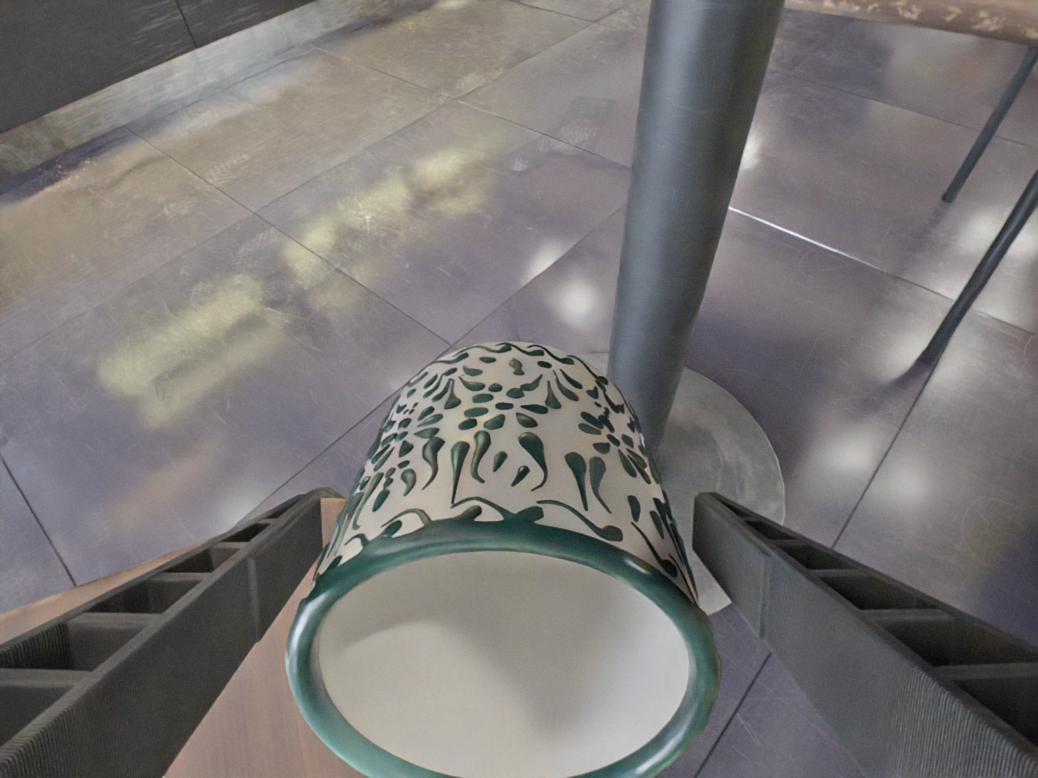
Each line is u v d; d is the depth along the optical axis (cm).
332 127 141.1
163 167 135.1
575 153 126.9
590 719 14.0
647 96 36.5
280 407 88.2
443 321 97.3
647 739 12.4
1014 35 55.8
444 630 16.6
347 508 12.5
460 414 13.0
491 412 12.9
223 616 8.1
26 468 84.1
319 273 107.1
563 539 9.3
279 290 104.9
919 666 5.7
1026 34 55.3
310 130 140.9
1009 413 79.4
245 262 110.6
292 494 78.7
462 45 166.6
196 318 101.7
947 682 5.5
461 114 140.9
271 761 20.3
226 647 8.2
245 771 20.1
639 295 47.9
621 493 11.3
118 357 97.0
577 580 18.0
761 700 60.0
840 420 80.6
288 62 167.4
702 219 41.0
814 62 147.6
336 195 122.6
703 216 40.8
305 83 157.7
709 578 66.1
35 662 6.4
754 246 104.3
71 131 142.3
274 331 98.4
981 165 115.9
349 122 142.1
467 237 110.9
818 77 142.5
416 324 97.3
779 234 105.9
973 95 133.5
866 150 121.3
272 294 104.3
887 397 82.4
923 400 81.7
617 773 12.4
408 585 16.9
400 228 114.0
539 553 9.3
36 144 138.1
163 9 141.2
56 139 140.7
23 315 105.5
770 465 74.7
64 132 141.3
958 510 71.2
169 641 6.8
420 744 13.5
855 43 153.5
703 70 32.9
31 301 107.9
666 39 32.9
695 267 44.7
